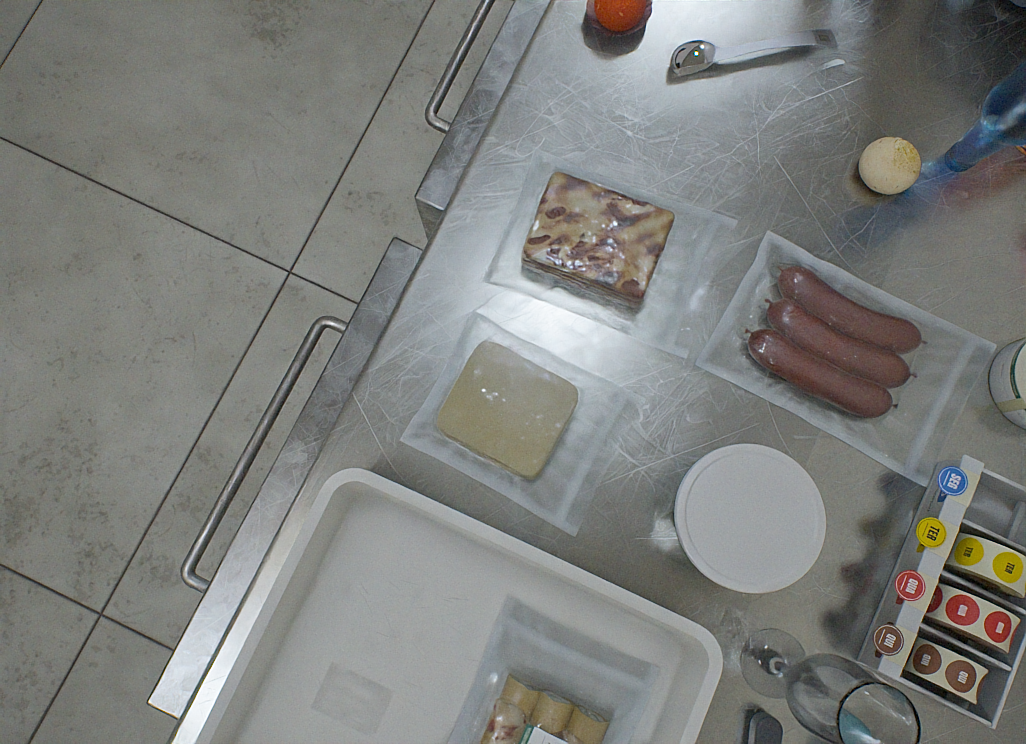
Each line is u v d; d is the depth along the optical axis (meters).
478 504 0.778
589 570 0.768
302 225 1.555
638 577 0.767
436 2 1.631
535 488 0.781
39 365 1.509
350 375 0.856
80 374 1.506
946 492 0.722
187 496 1.470
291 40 1.617
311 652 0.753
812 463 0.785
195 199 1.563
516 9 0.926
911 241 0.822
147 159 1.575
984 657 0.713
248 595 0.765
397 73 1.606
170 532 1.460
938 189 0.831
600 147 0.839
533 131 0.841
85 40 1.616
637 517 0.776
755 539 0.699
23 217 1.556
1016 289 0.814
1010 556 0.704
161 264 1.541
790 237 0.823
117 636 1.430
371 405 0.794
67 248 1.546
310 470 0.785
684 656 0.745
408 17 1.626
